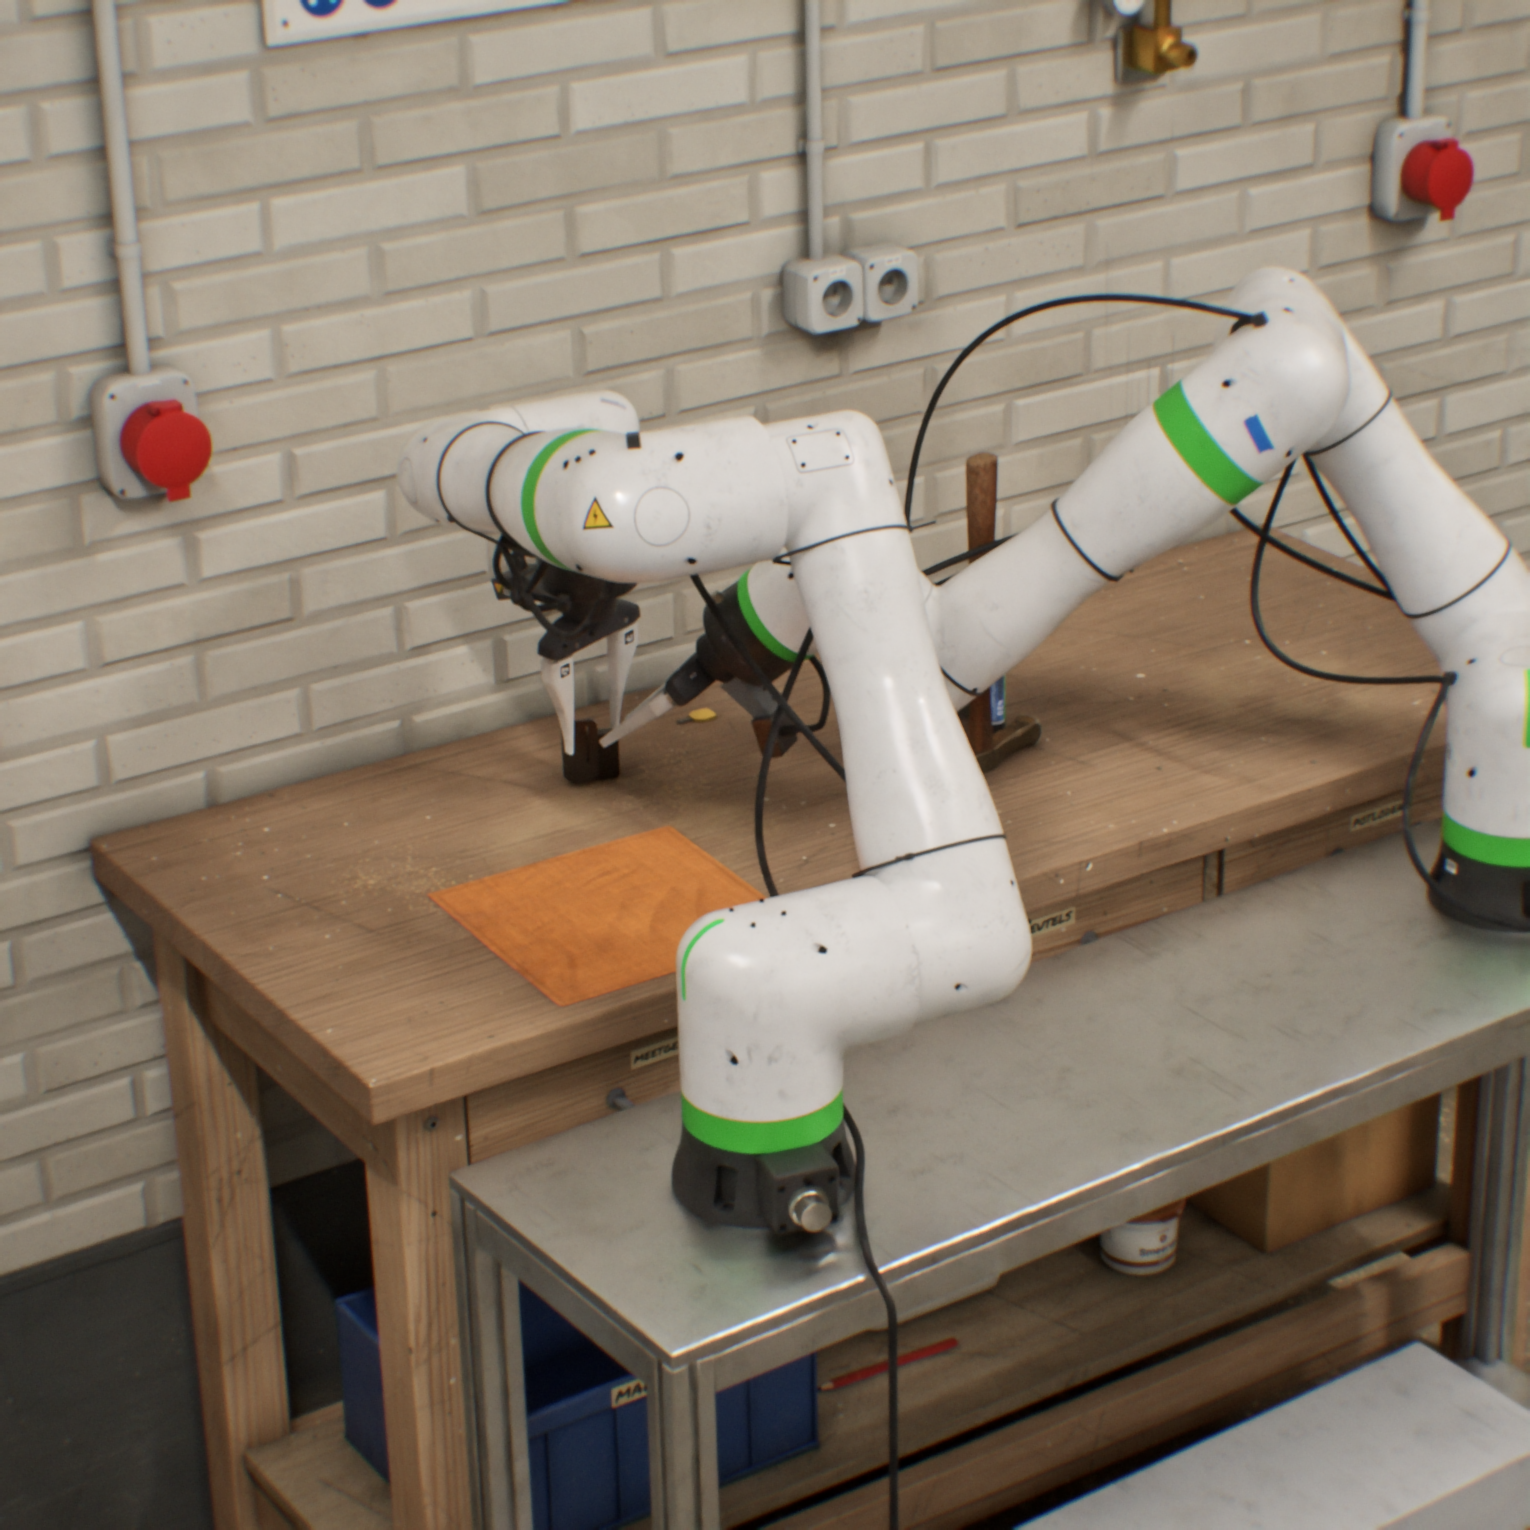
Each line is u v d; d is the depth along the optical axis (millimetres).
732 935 2834
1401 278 4188
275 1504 3652
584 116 3489
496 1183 2970
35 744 3394
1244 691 3725
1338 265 4128
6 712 3363
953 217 3787
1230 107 3948
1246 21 3923
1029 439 3954
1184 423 3211
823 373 3762
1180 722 3654
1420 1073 3164
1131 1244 3926
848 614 2946
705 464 2899
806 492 2941
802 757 3591
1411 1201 4078
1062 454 3987
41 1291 3610
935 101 3720
